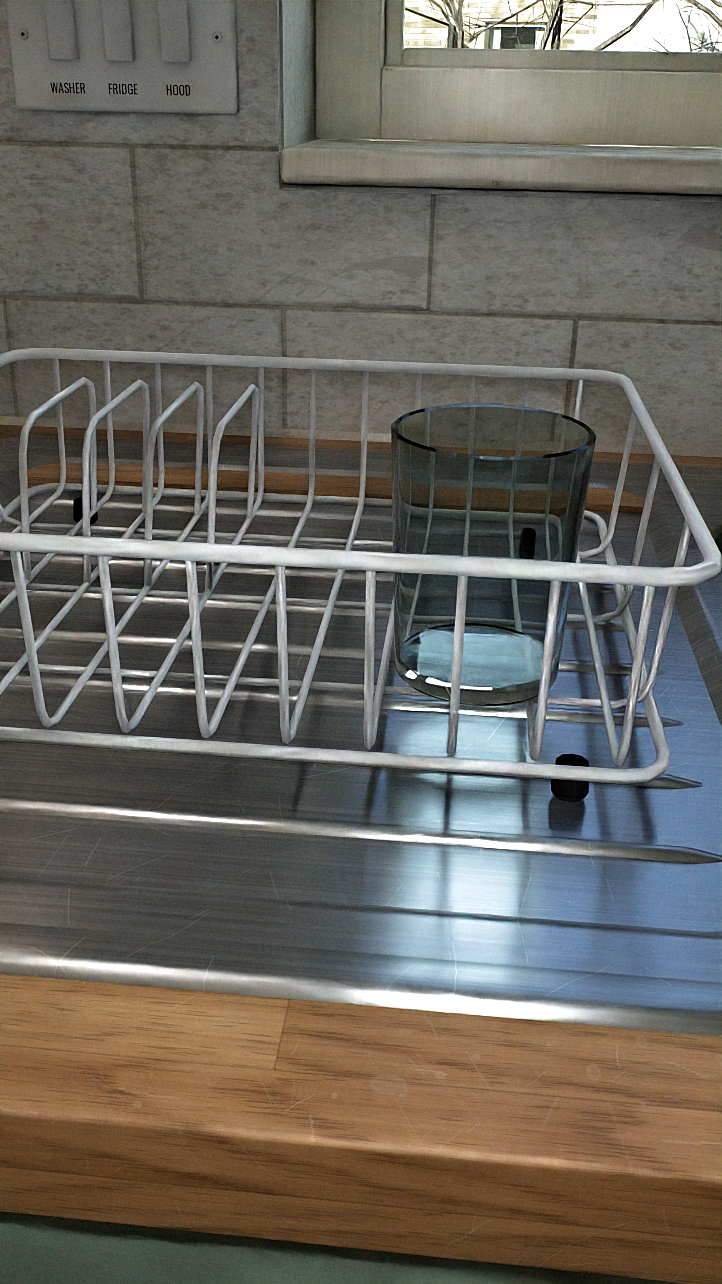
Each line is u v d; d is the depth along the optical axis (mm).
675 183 696
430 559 348
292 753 390
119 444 771
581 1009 299
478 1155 261
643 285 742
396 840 377
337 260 755
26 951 314
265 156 731
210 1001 303
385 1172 266
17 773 410
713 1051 291
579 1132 267
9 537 359
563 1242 270
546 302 753
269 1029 295
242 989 306
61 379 810
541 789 407
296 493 700
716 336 751
